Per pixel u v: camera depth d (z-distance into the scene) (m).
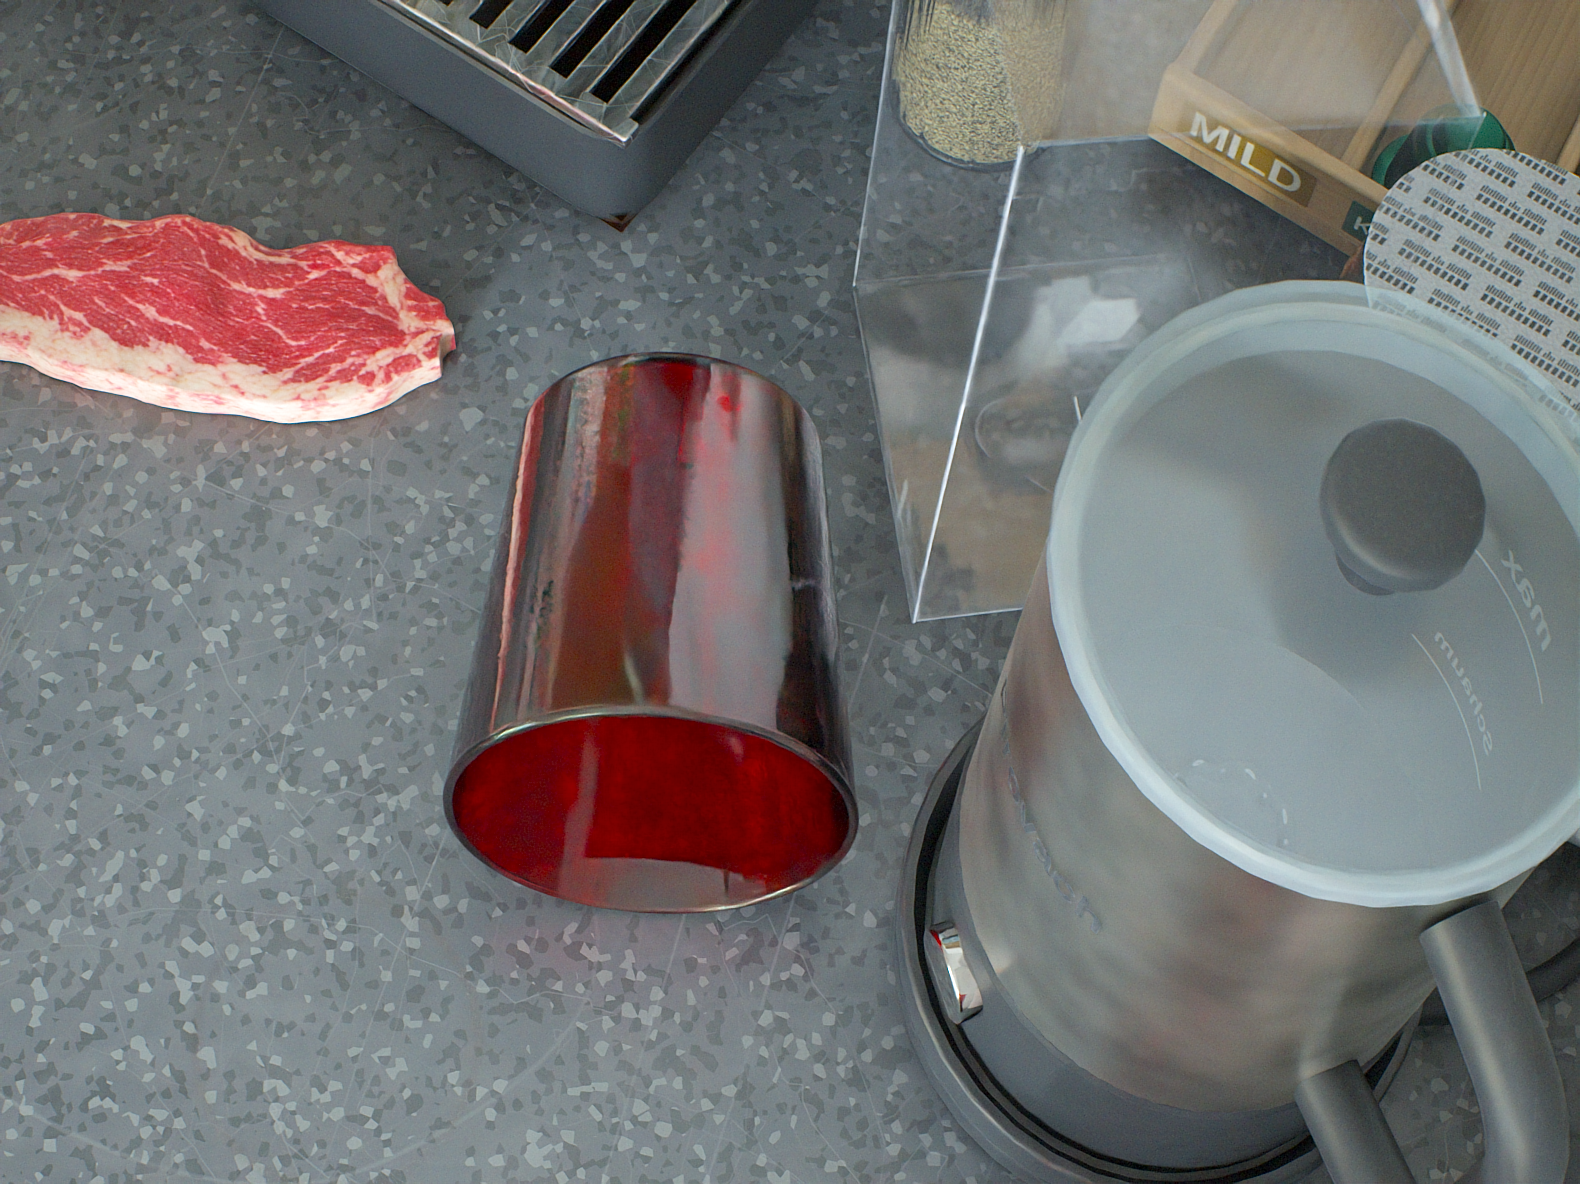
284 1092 0.515
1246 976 0.392
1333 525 0.345
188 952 0.523
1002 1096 0.501
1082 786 0.381
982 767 0.443
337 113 0.588
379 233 0.578
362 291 0.562
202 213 0.579
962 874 0.468
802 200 0.585
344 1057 0.518
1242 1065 0.430
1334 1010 0.404
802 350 0.572
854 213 0.584
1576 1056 0.527
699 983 0.525
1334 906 0.360
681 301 0.575
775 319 0.574
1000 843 0.432
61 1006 0.518
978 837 0.449
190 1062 0.516
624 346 0.571
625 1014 0.523
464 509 0.557
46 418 0.561
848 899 0.532
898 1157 0.515
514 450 0.562
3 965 0.521
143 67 0.591
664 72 0.548
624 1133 0.515
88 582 0.548
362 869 0.530
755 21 0.566
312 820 0.533
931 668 0.549
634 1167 0.513
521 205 0.582
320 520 0.555
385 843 0.532
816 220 0.583
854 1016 0.524
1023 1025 0.461
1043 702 0.386
